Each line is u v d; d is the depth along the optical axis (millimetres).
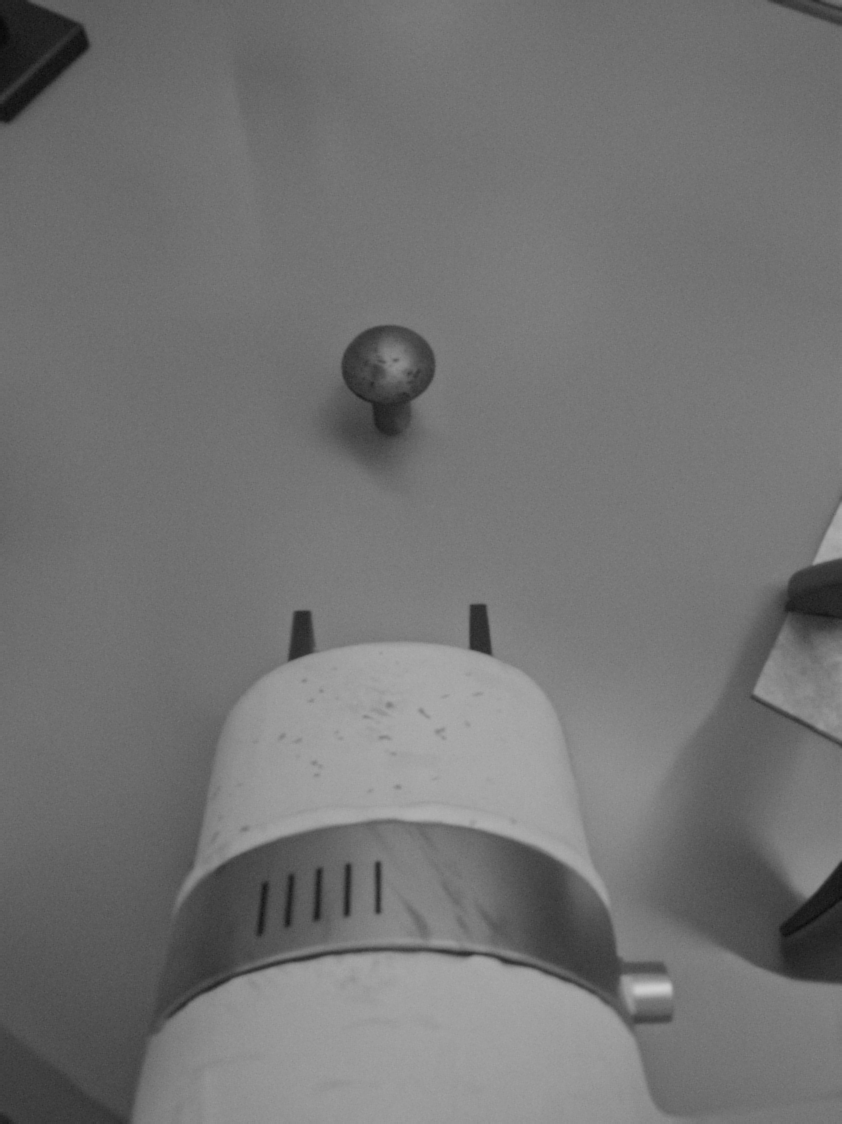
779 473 325
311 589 310
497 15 426
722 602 306
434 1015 113
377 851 131
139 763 287
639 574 310
